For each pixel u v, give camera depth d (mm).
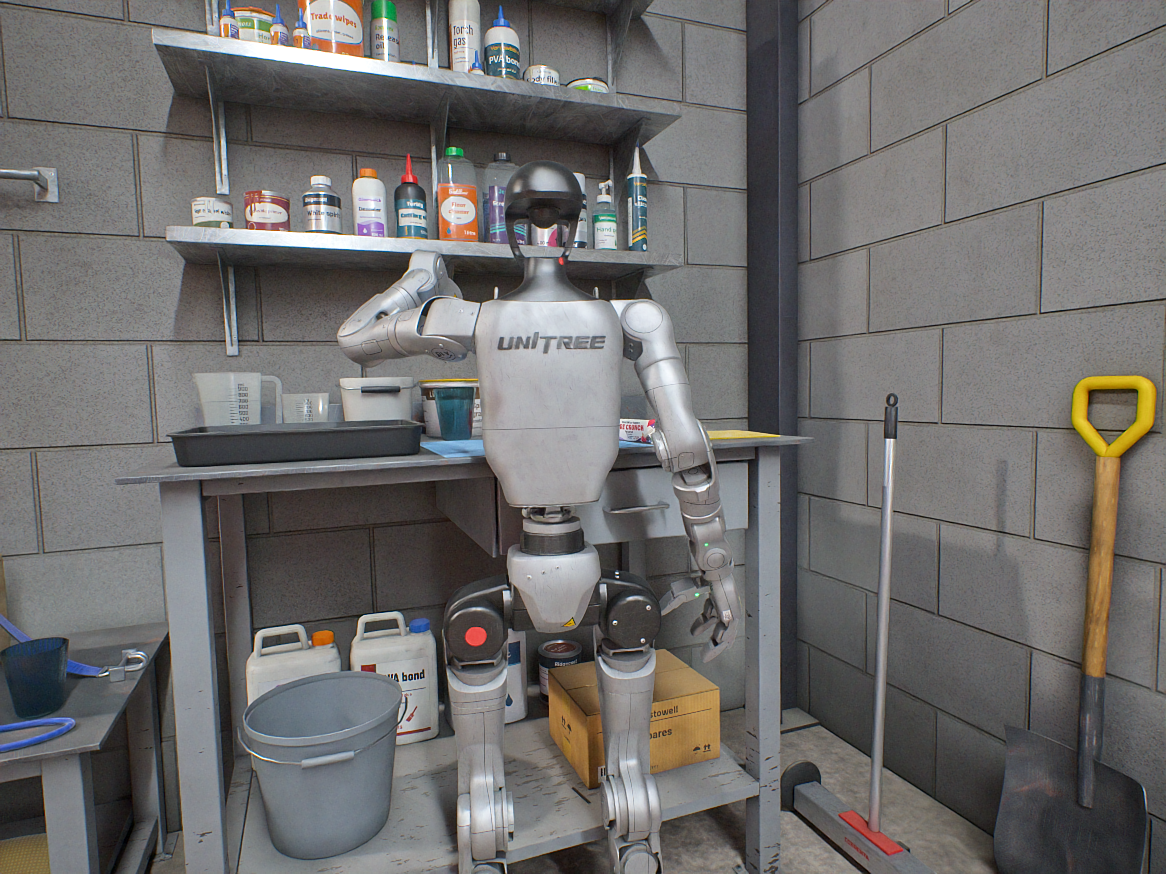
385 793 1236
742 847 1502
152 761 1499
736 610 1055
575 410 952
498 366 932
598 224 1735
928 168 1587
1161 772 1201
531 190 924
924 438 1634
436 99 1557
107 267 1483
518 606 978
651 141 1923
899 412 1700
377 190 1516
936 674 1634
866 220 1769
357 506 1700
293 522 1649
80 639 1454
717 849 1497
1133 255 1203
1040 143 1344
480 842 992
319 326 1643
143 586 1545
